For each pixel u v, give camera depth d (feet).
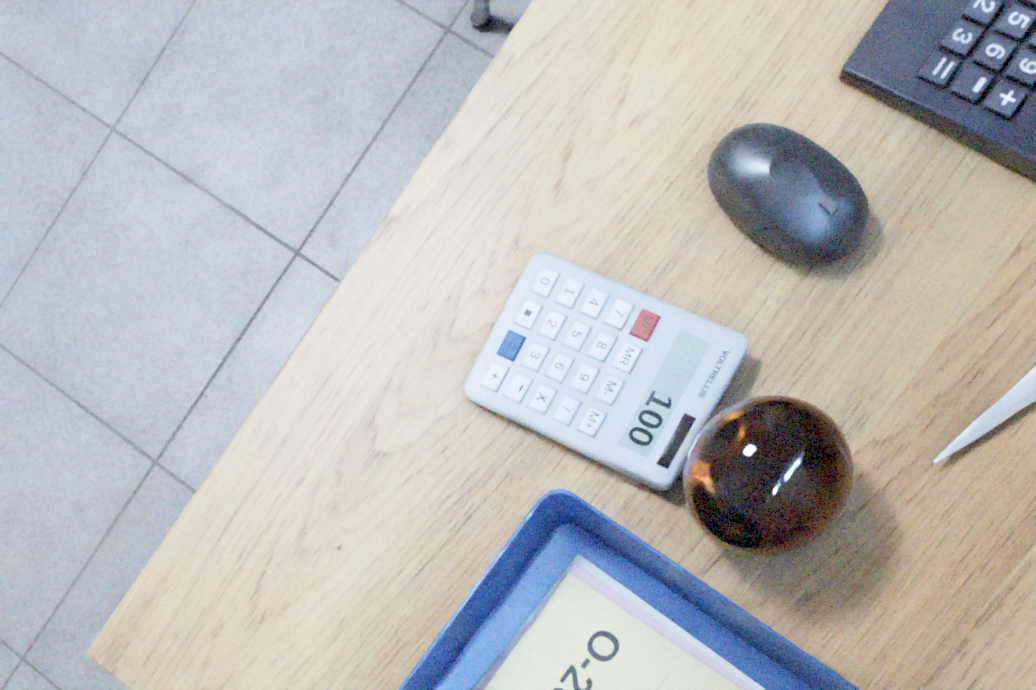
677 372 2.388
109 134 5.487
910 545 2.321
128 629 2.775
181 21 5.398
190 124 5.377
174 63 5.404
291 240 5.235
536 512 2.361
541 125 2.532
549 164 2.526
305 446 2.664
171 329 5.385
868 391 2.347
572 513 2.418
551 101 2.528
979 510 2.289
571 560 2.489
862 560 2.344
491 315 2.555
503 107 2.555
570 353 2.459
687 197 2.448
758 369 2.404
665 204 2.460
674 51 2.460
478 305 2.563
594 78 2.504
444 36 5.063
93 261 5.498
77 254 5.521
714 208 2.433
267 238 5.266
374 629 2.613
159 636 2.753
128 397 5.437
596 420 2.428
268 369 5.254
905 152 2.336
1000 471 2.280
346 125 5.175
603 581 2.465
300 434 2.668
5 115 5.638
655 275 2.462
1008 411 2.258
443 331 2.583
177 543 2.745
